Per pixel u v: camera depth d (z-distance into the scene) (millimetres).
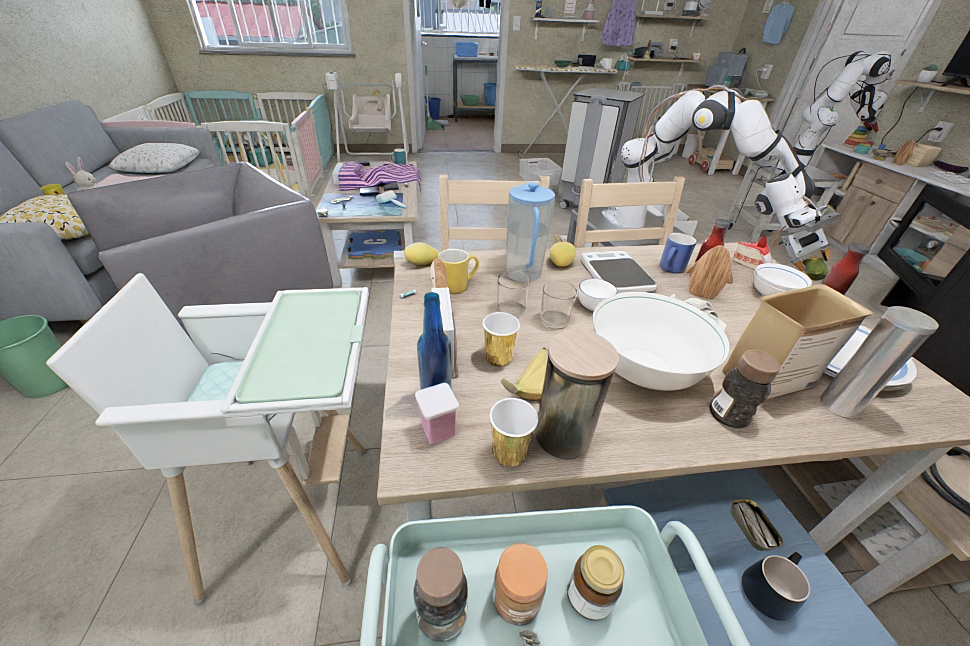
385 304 2313
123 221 1693
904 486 940
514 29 4129
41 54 2625
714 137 4830
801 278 1107
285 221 1573
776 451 726
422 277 1154
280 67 4084
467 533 658
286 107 4298
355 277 2531
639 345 929
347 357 865
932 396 846
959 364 1458
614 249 1330
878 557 1182
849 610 781
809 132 2638
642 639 573
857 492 1009
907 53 2876
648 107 4701
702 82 4661
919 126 2837
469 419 760
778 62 3922
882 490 952
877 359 718
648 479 1493
